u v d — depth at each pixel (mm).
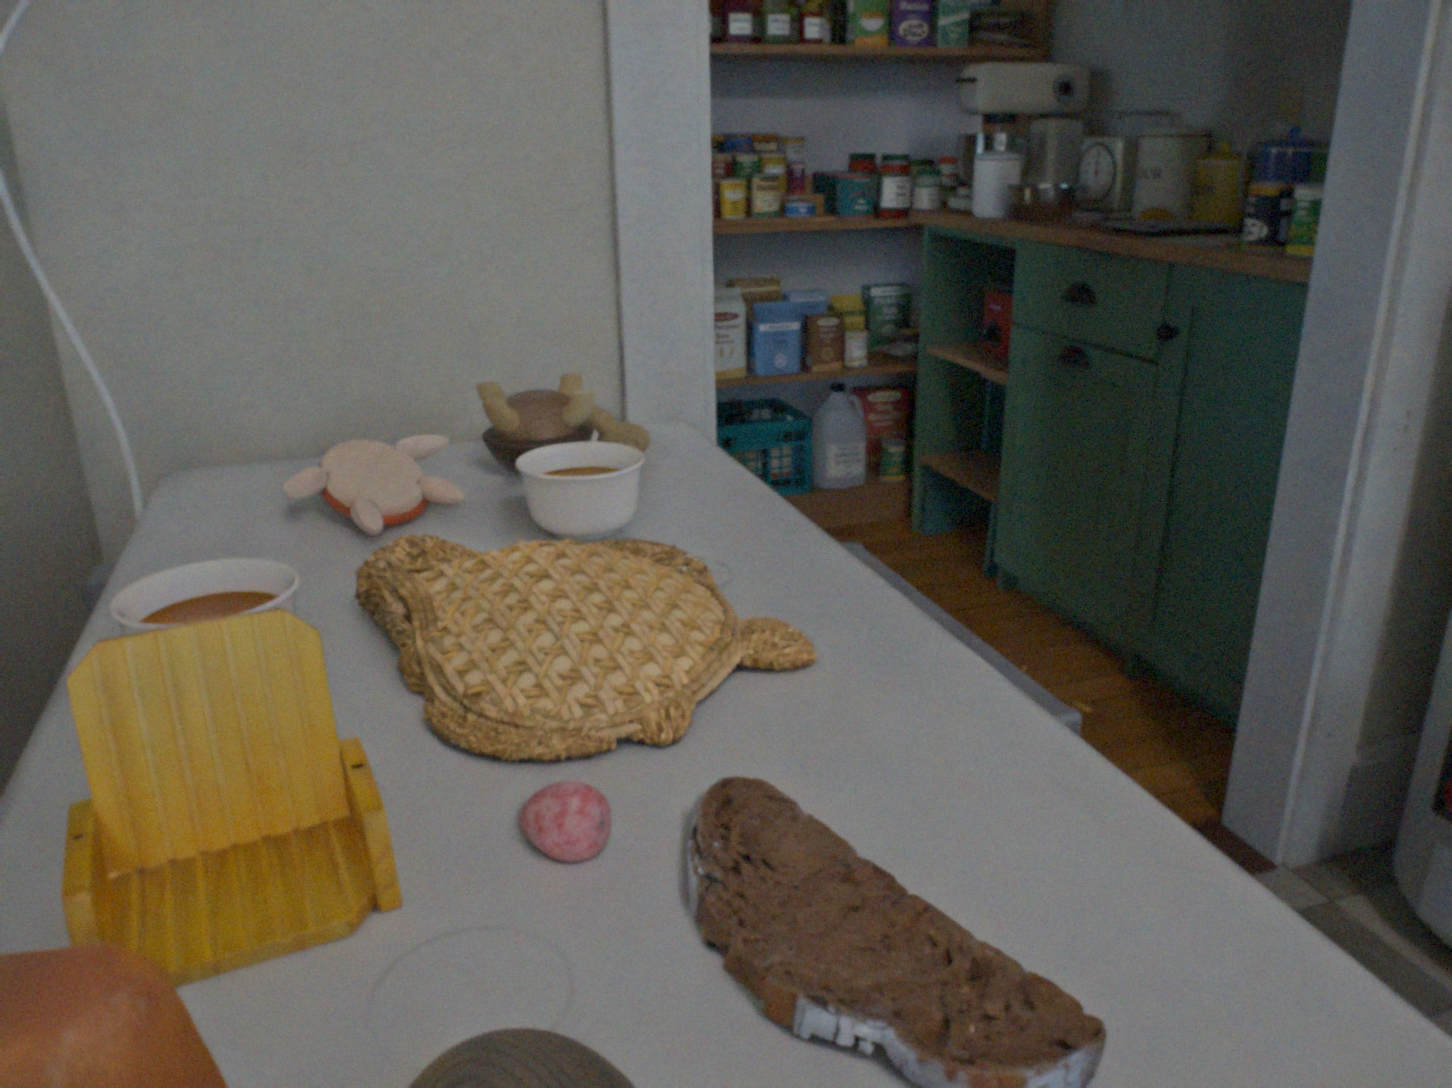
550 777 481
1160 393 2123
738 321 2967
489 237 1065
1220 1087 319
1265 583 1702
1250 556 1963
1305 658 1644
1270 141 2139
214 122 960
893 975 347
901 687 554
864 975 345
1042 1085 306
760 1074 327
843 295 3283
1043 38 2964
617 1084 260
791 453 3141
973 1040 318
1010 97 2683
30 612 814
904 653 590
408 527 789
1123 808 453
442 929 389
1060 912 393
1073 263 2329
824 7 2775
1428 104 1360
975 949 355
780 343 3022
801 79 3088
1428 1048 331
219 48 943
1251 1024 342
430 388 1094
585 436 884
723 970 369
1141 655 2277
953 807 455
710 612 581
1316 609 1613
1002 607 2716
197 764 416
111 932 376
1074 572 2479
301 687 433
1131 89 2708
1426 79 1355
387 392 1082
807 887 389
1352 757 1704
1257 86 2335
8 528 790
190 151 961
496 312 1090
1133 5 2661
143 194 960
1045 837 435
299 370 1049
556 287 1101
